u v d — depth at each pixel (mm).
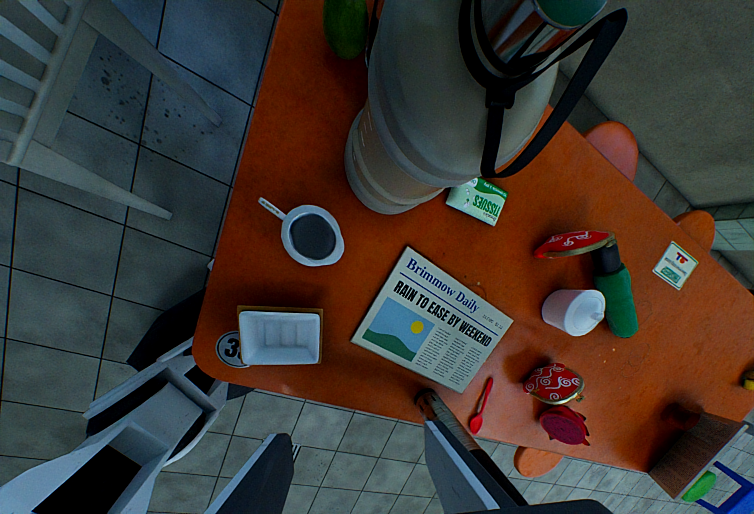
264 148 317
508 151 170
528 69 128
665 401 726
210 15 770
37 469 288
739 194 1264
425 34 129
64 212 839
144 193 871
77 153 801
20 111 460
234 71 823
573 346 564
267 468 75
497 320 481
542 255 432
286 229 279
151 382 497
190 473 1270
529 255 459
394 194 270
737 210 1315
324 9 255
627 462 791
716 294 621
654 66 911
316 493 1513
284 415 1287
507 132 156
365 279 402
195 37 778
